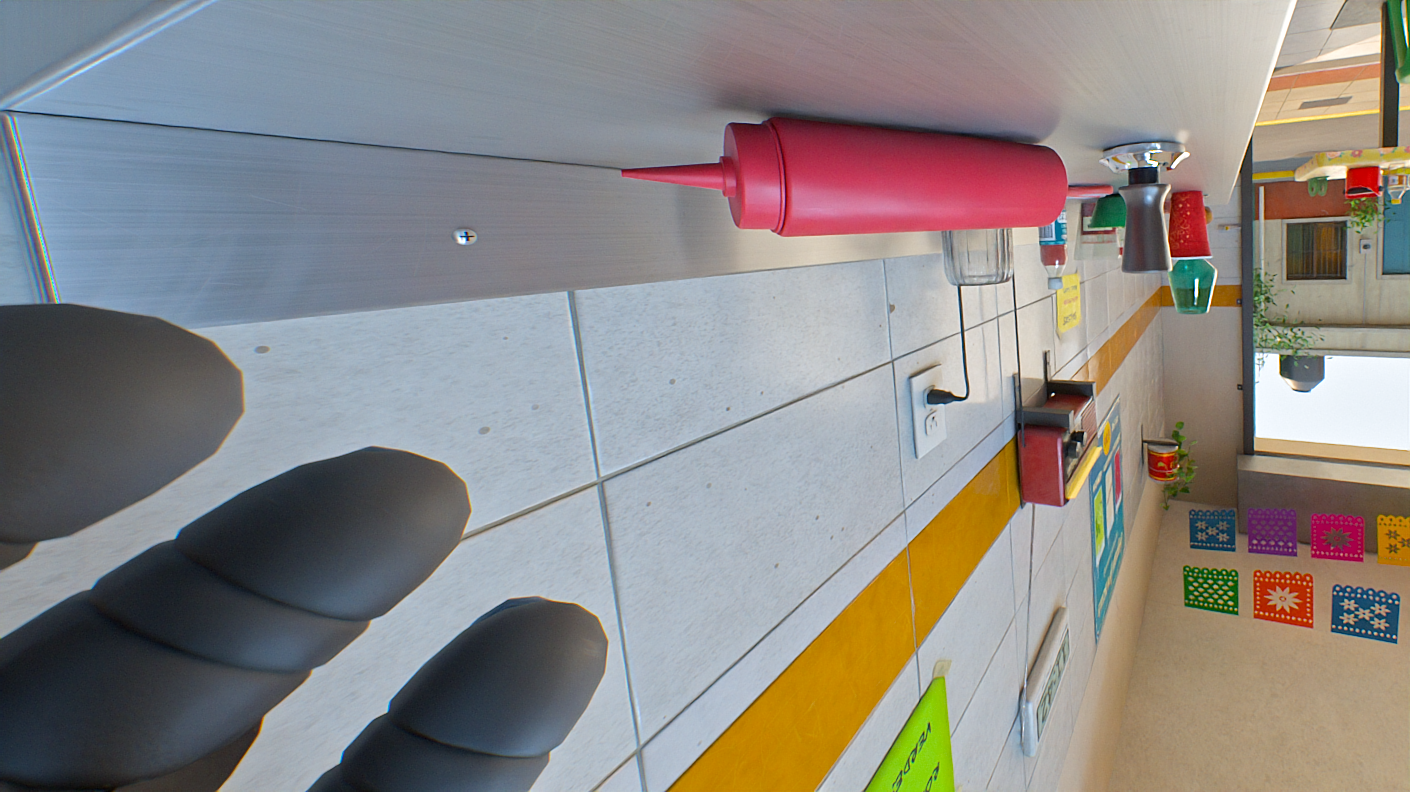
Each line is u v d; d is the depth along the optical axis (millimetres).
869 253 553
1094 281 1599
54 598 173
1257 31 144
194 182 190
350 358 232
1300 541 3010
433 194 247
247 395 208
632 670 342
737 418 417
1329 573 2749
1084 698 1458
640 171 184
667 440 365
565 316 309
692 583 381
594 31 124
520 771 60
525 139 235
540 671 62
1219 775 1765
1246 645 2305
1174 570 2831
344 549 52
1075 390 1123
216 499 201
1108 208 743
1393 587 2623
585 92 171
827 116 218
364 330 236
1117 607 1919
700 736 385
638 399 347
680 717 371
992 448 878
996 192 262
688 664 377
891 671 606
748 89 175
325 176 217
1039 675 1020
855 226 226
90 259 172
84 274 171
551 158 283
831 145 208
